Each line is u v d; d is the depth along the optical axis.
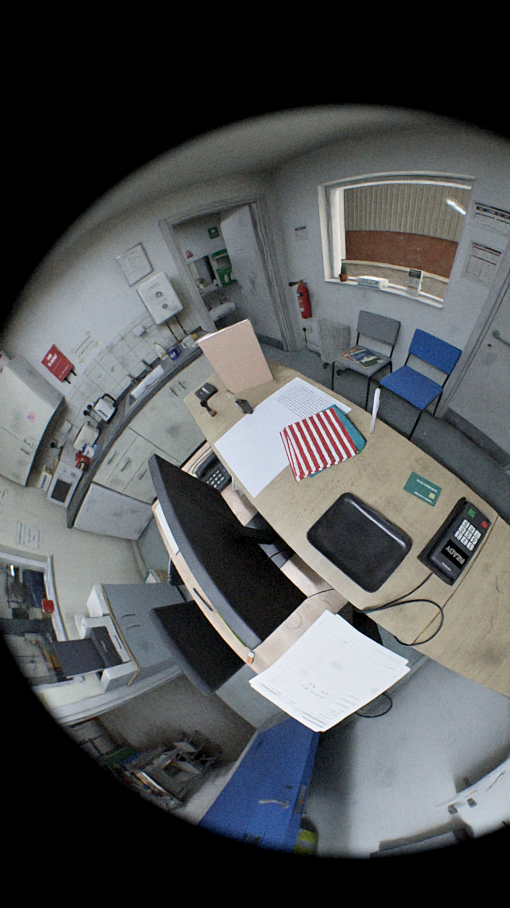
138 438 0.887
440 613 0.319
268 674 0.245
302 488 0.421
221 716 0.615
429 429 1.678
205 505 0.402
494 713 0.241
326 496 0.414
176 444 1.247
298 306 1.622
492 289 0.537
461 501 0.380
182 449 1.332
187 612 0.496
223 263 1.182
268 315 1.702
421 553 0.353
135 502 1.069
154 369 0.914
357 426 0.482
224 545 0.341
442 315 0.912
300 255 0.963
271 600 0.311
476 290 0.614
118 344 0.523
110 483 0.779
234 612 0.205
